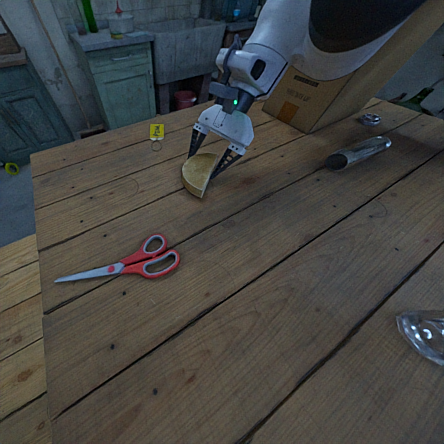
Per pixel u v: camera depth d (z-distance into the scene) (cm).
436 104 141.8
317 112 43.6
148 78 155.0
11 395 39.7
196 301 24.6
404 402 18.4
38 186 39.2
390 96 160.7
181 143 47.3
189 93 210.9
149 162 43.0
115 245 30.1
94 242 30.5
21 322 48.0
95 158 44.6
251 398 18.9
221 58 24.7
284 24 23.0
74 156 45.3
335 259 27.5
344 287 25.1
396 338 21.5
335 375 19.7
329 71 23.6
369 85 43.1
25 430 36.5
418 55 139.9
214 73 224.4
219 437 17.4
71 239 31.0
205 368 20.4
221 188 37.1
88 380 20.1
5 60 116.7
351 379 19.5
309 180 37.8
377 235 29.7
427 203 33.3
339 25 16.3
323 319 22.9
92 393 19.5
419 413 17.9
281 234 30.3
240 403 18.7
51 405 19.0
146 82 157.4
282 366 20.3
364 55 20.4
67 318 23.8
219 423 17.9
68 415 18.6
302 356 20.8
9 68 119.2
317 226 31.1
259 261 27.7
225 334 22.3
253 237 30.2
